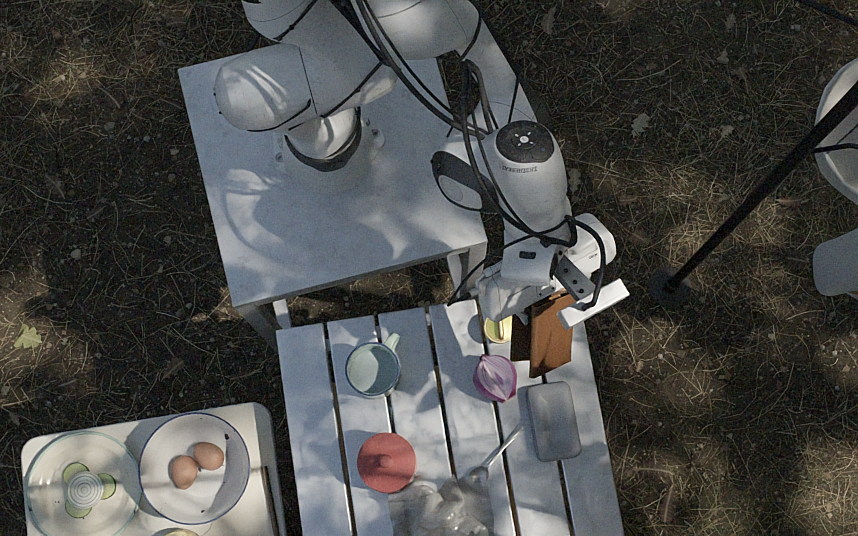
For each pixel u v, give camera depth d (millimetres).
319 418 1863
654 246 2731
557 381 1876
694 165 2774
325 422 1862
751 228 2740
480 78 1386
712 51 2834
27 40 2838
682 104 2805
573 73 2820
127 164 2771
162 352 2676
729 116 2799
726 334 2687
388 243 1898
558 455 1827
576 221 1459
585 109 2800
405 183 1920
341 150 1762
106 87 2814
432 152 1931
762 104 2804
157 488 1902
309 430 1859
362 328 1894
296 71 1549
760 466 2624
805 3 1345
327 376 1877
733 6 2860
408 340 1890
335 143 1730
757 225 2738
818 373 2667
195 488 1935
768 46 2837
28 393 2656
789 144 2781
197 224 2740
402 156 1929
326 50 1509
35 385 2659
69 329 2687
